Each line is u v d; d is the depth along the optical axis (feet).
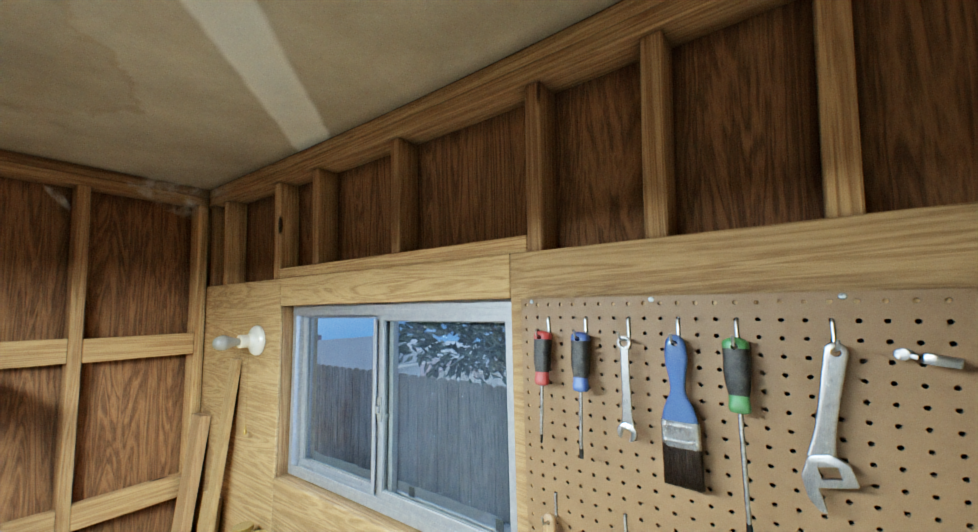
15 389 4.998
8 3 2.573
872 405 1.768
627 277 2.456
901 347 1.726
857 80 2.132
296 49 2.999
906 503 1.699
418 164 4.043
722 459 2.070
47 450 5.175
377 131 3.989
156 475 5.980
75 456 5.361
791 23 2.306
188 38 2.900
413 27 2.769
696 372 2.149
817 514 1.857
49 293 5.254
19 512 4.972
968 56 1.910
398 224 3.801
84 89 3.559
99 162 5.241
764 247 2.071
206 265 6.306
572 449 2.535
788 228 2.020
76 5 2.602
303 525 4.389
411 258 3.671
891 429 1.733
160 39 2.914
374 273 3.919
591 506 2.451
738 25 2.454
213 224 6.354
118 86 3.510
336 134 4.389
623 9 2.567
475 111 3.385
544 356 2.514
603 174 2.883
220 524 5.533
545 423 2.652
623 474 2.348
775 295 1.972
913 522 1.685
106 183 5.495
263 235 5.929
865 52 2.121
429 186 3.934
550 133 3.049
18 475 4.982
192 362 6.127
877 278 1.834
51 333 5.249
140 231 5.971
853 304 1.815
